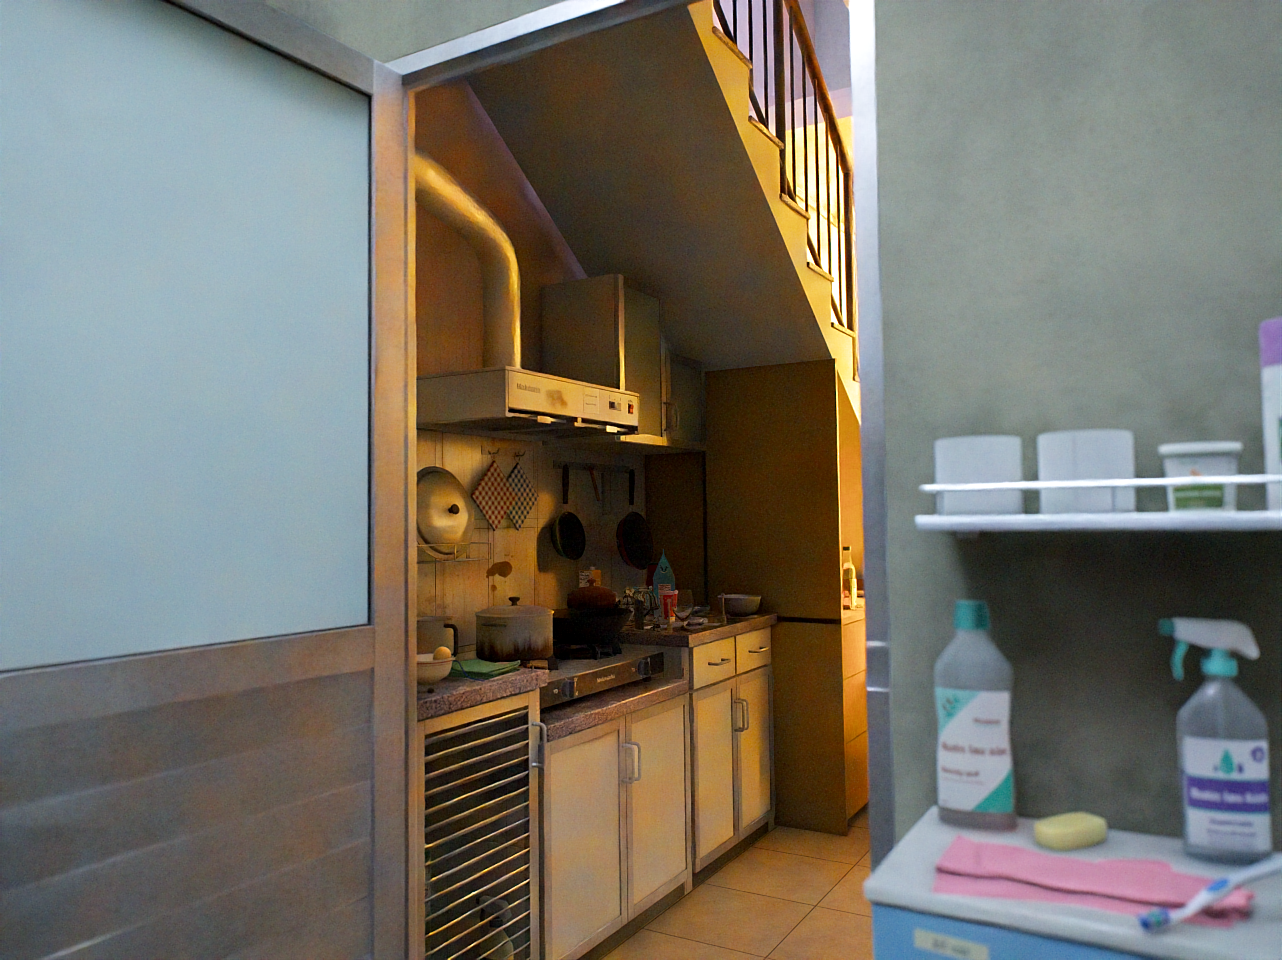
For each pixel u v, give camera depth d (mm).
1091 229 1253
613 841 2694
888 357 1382
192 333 1499
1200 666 1173
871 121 1408
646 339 3511
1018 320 1294
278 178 1646
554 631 2951
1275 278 1148
